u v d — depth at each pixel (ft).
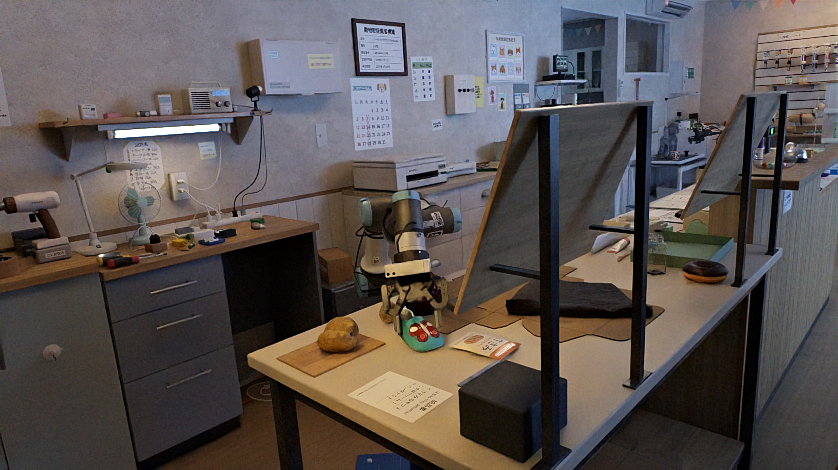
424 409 2.880
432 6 11.372
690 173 20.378
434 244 9.985
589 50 25.872
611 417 2.732
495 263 2.419
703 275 4.484
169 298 6.587
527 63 14.097
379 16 10.374
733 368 6.029
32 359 5.492
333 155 9.948
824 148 7.452
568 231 2.856
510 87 13.673
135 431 6.466
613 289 4.452
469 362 3.382
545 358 2.278
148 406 6.545
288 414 3.751
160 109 7.138
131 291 6.263
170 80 7.744
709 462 5.540
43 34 6.618
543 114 2.097
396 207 3.870
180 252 6.715
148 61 7.507
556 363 2.292
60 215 6.951
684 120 20.599
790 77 21.211
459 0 11.954
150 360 6.503
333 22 9.634
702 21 23.126
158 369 6.584
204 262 6.856
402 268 3.564
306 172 9.566
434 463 2.568
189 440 7.142
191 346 6.852
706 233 6.038
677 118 22.242
